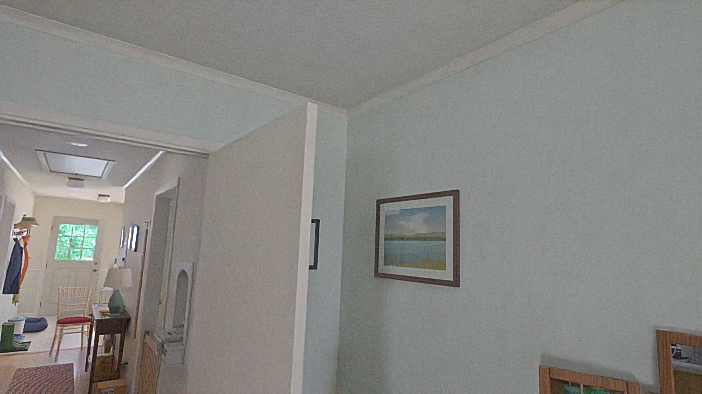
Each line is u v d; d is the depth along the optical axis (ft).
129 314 13.469
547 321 4.053
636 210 3.524
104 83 5.161
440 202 5.372
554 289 4.034
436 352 5.187
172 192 10.694
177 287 8.095
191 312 7.057
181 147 5.686
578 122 4.038
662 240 3.340
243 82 6.311
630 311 3.468
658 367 3.044
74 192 22.657
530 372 4.132
